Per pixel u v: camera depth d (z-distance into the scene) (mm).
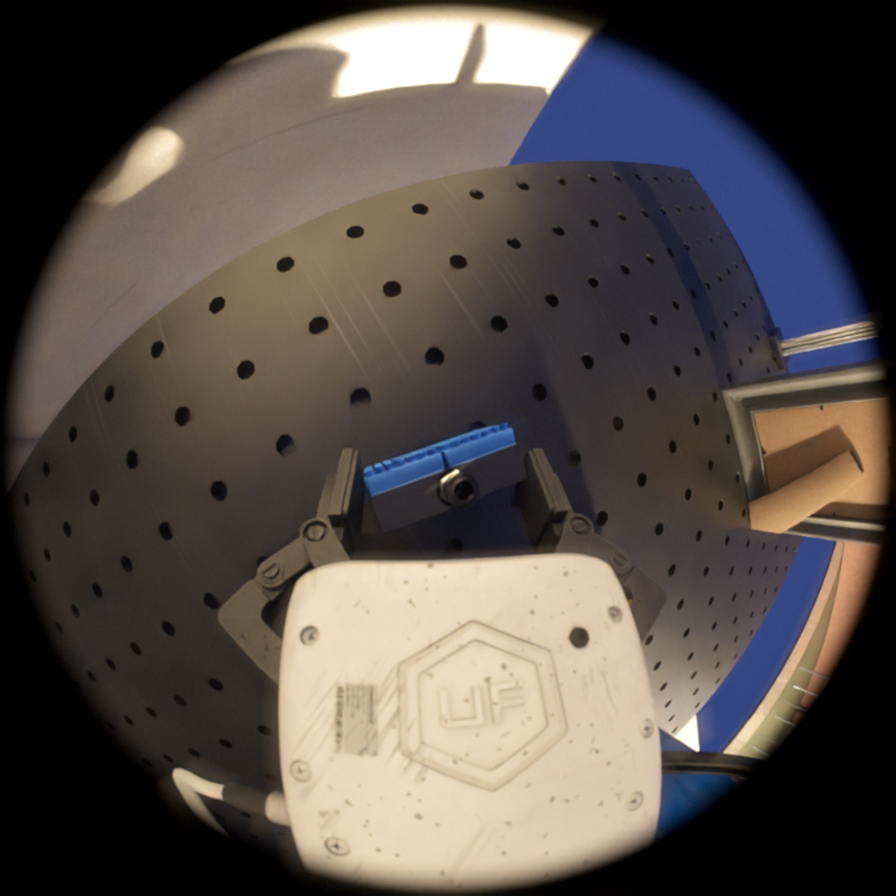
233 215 428
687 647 255
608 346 222
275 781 149
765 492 251
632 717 52
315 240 171
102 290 316
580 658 65
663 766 94
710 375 260
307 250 170
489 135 555
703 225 284
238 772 141
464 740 50
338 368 176
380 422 181
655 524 233
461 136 529
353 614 71
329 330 174
